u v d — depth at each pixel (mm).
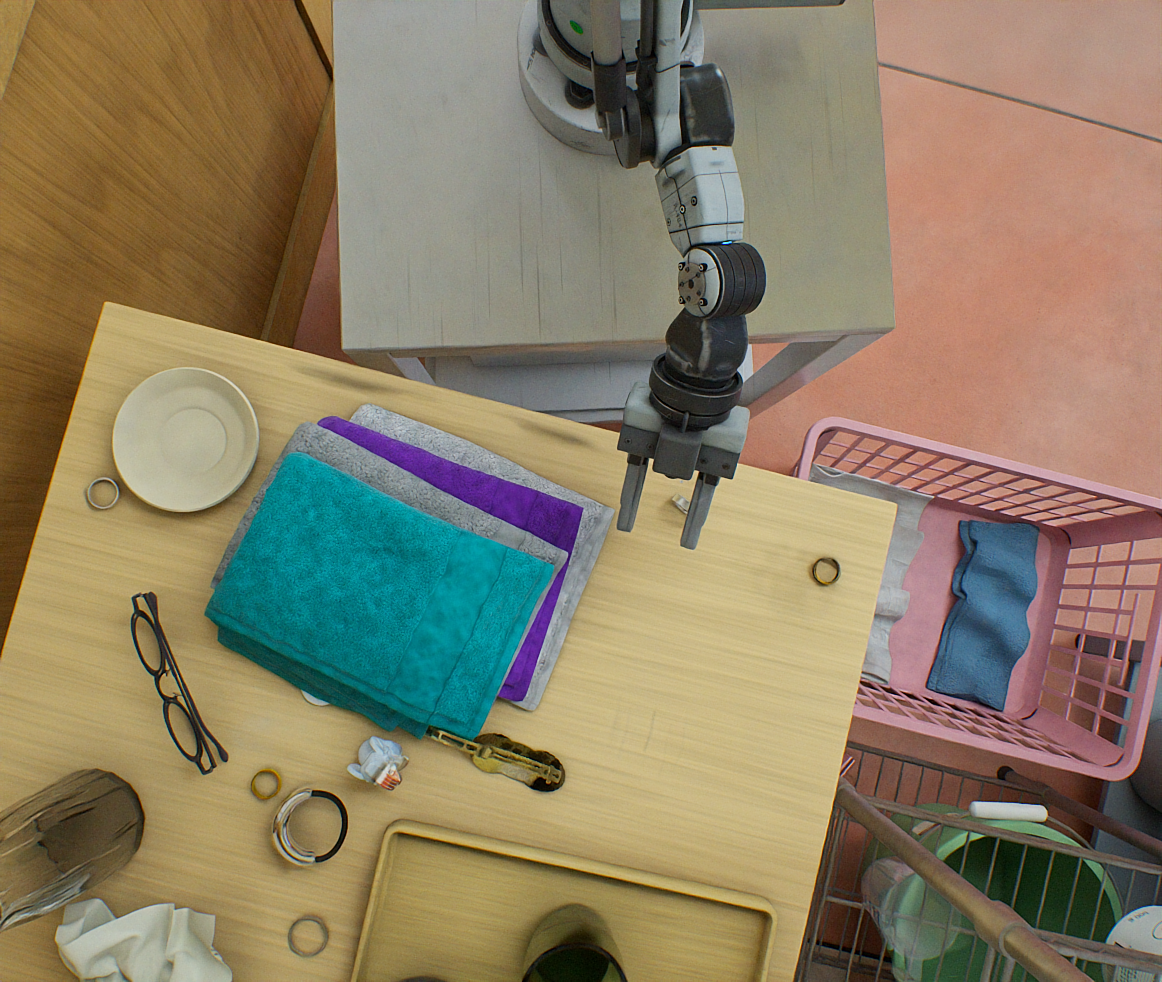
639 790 783
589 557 793
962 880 692
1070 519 1557
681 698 790
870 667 1475
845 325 813
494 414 806
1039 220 1597
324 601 728
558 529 766
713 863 780
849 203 821
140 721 779
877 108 829
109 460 796
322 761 780
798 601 799
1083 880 1174
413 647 727
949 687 1515
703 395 605
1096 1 1631
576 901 770
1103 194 1603
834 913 1498
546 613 779
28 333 848
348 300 805
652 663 792
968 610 1496
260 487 750
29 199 800
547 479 802
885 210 821
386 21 825
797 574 800
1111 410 1573
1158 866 990
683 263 589
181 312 1142
